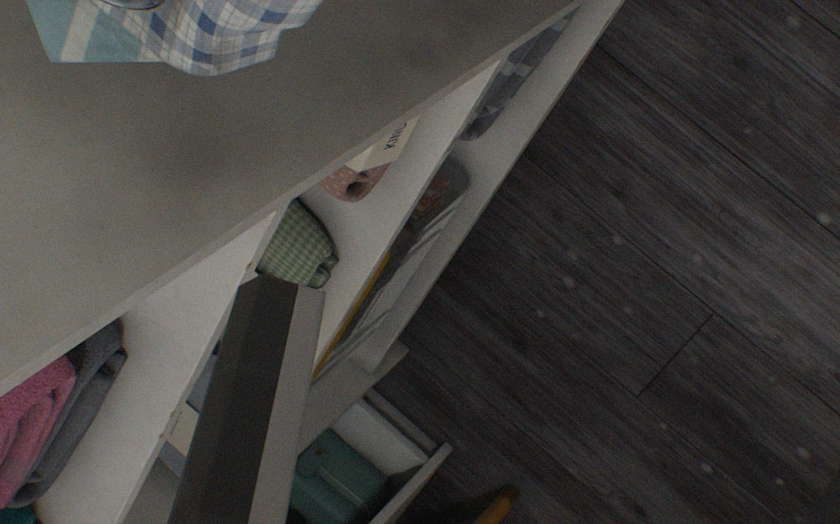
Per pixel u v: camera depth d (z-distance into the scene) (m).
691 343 1.717
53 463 1.174
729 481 1.783
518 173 1.742
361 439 2.042
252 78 0.930
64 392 1.020
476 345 1.915
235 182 0.855
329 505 1.965
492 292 1.855
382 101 0.976
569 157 1.690
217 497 0.109
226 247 0.969
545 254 1.777
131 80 0.876
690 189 1.618
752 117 1.534
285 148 0.896
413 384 2.017
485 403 1.956
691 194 1.621
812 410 1.666
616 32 1.577
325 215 1.367
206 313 1.014
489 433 1.978
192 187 0.835
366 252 1.360
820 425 1.669
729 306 1.662
